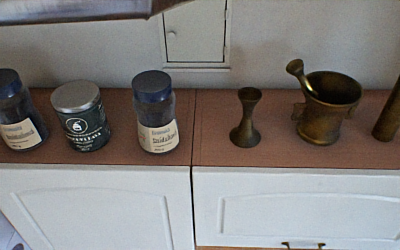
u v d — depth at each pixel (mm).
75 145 731
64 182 741
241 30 795
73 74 907
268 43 816
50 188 768
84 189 761
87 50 852
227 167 706
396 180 686
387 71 858
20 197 792
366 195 734
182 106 858
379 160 707
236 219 820
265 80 894
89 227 880
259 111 836
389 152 723
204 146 750
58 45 845
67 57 869
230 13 766
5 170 719
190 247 935
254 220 820
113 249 965
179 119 821
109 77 909
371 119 804
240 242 902
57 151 750
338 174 685
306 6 747
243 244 909
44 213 839
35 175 727
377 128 739
